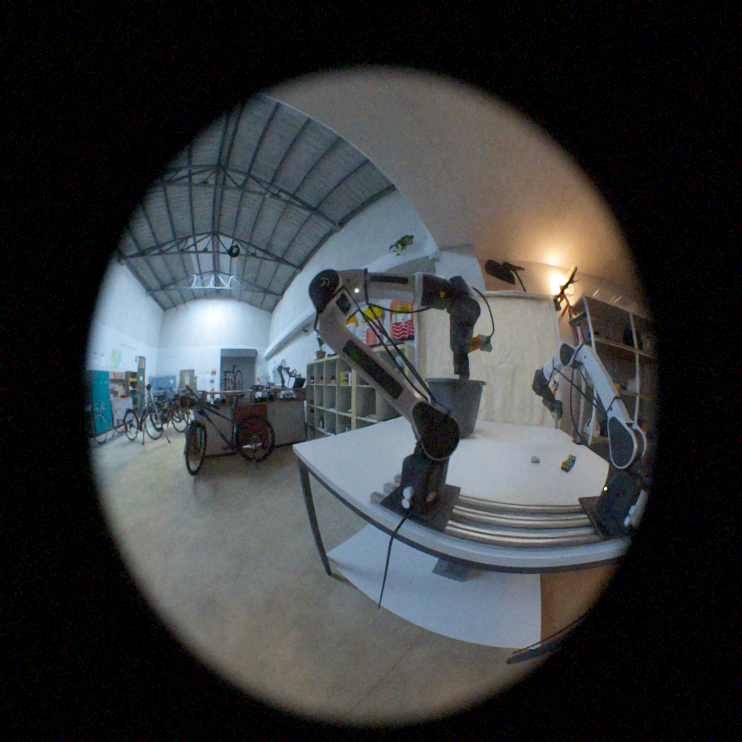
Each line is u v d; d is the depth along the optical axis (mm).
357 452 530
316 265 3803
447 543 157
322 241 3598
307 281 4172
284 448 2574
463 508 205
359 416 1995
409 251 1513
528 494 172
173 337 2287
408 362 299
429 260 1445
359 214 2475
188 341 3432
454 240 1006
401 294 233
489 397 906
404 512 218
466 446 538
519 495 187
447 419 196
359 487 332
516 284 880
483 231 695
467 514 187
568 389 546
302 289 4423
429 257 1308
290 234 3016
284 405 2662
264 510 1019
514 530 113
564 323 482
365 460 473
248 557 453
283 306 6092
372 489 327
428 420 203
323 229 3067
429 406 201
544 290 601
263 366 8289
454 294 201
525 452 359
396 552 664
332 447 558
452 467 399
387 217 1948
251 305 6852
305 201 1897
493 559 95
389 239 1993
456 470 378
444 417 197
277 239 3055
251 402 2072
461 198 455
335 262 3072
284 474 1759
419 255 1432
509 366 773
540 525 75
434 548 169
